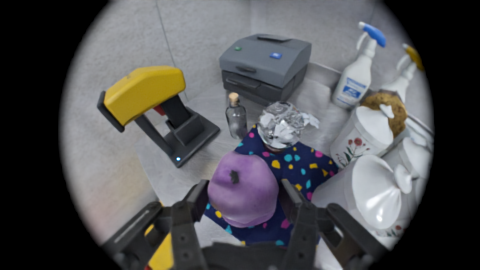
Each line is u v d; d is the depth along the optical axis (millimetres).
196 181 197
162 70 125
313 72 415
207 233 141
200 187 89
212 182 95
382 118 118
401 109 130
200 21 279
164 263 236
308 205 63
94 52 110
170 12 197
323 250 112
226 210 77
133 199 344
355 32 250
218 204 79
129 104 105
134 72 115
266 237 137
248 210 80
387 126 116
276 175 202
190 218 53
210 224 151
